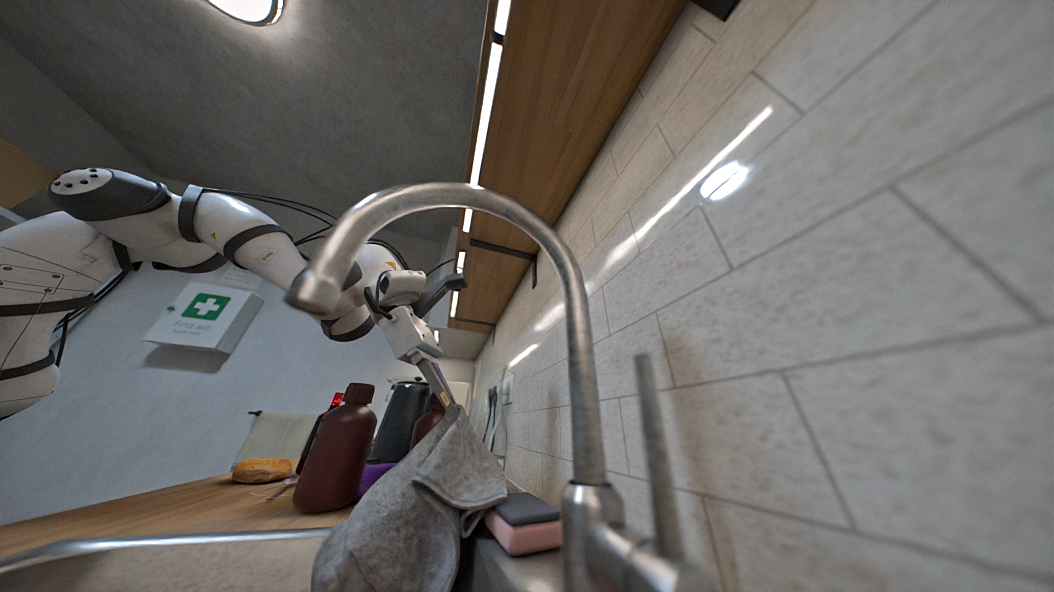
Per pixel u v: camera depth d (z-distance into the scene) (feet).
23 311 1.068
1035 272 0.242
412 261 6.348
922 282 0.308
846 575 0.320
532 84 1.083
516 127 1.249
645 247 0.856
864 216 0.369
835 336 0.378
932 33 0.330
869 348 0.342
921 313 0.305
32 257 1.087
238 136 4.331
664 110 0.877
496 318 3.485
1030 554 0.219
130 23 3.023
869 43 0.392
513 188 1.582
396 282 1.230
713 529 0.488
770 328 0.464
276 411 4.066
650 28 0.909
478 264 2.341
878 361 0.332
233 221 1.318
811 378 0.396
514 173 1.486
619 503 0.445
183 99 3.802
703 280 0.621
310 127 4.196
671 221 0.760
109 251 1.277
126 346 3.745
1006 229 0.260
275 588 0.682
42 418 3.123
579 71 1.036
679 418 0.614
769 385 0.449
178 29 3.081
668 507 0.322
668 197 0.789
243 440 3.757
